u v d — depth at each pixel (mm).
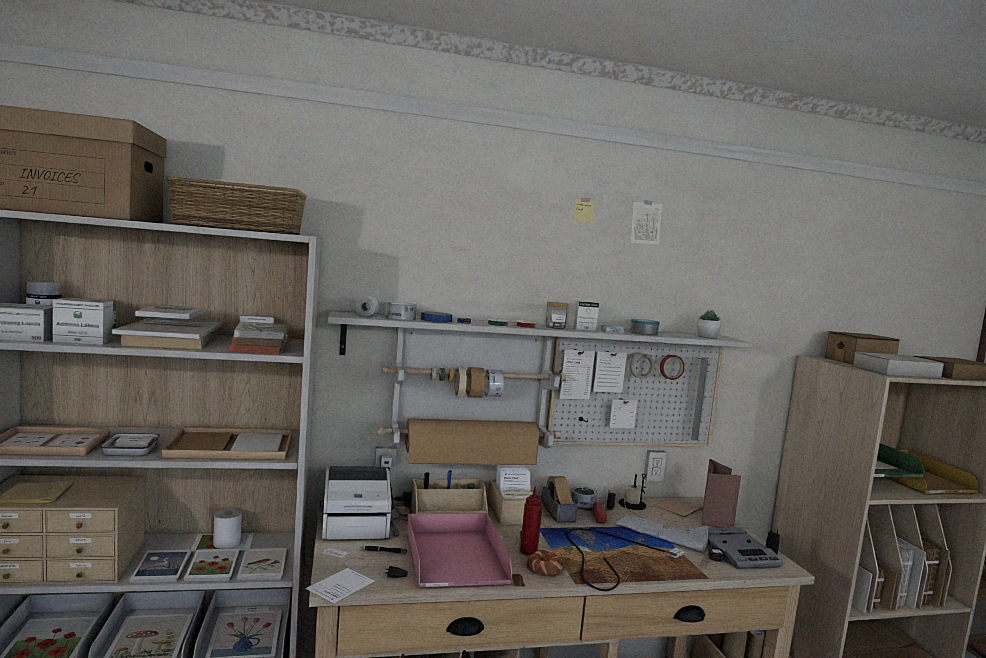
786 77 2207
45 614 2037
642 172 2329
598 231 2322
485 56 2134
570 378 2304
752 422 2586
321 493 2226
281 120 2028
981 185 2660
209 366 2068
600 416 2402
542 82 2200
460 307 2246
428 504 2133
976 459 2411
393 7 1888
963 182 2636
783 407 2610
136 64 1896
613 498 2351
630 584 1802
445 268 2214
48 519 1722
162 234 1982
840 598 2282
